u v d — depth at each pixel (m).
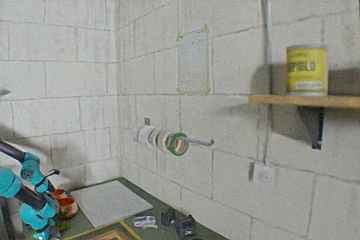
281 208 0.751
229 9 0.843
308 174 0.669
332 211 0.609
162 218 1.078
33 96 1.326
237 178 0.900
